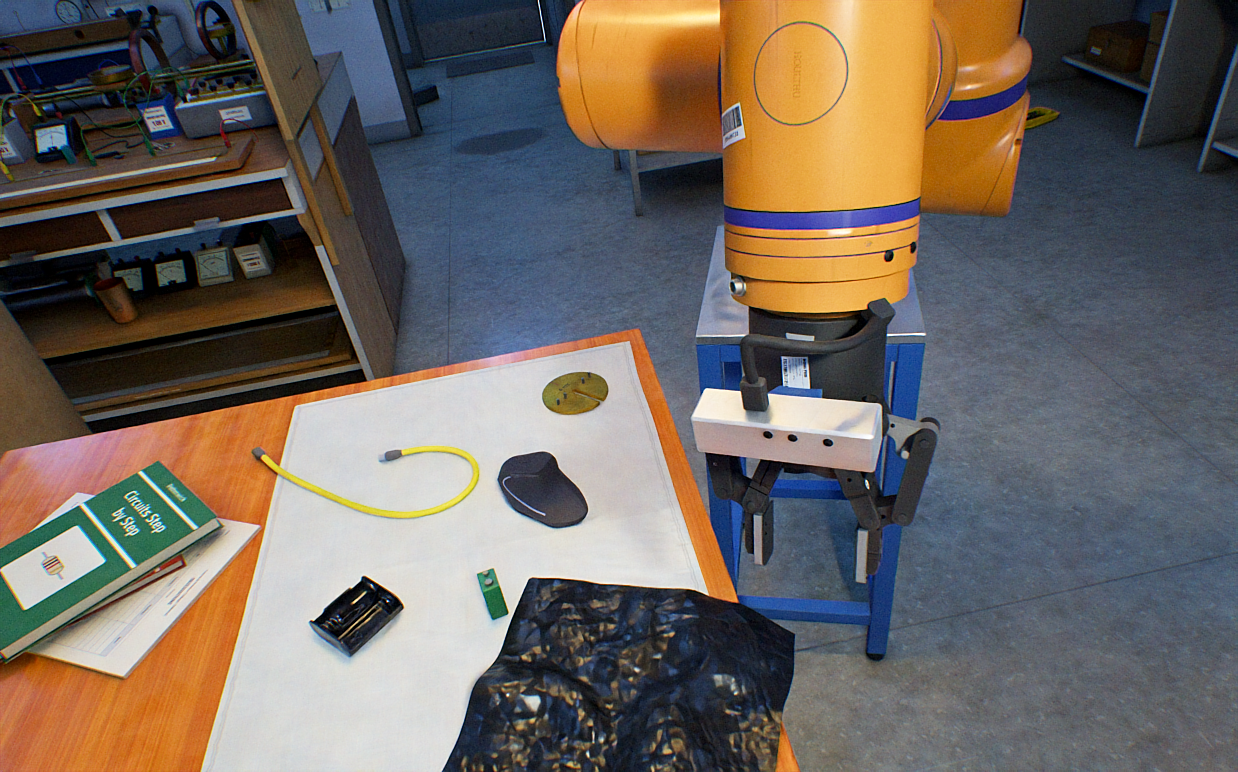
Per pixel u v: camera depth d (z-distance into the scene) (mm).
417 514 925
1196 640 1519
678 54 497
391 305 2808
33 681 808
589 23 524
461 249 3304
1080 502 1824
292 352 2498
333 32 4217
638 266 2996
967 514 1836
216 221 1950
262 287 2313
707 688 695
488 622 796
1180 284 2467
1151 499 1805
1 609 845
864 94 358
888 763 1405
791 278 393
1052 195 3044
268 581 878
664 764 632
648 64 506
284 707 747
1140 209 2874
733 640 730
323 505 967
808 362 418
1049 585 1657
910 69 364
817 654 1595
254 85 2190
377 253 2750
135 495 972
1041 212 2947
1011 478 1909
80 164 2106
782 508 1922
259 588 871
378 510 936
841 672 1556
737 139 391
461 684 743
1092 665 1504
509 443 1018
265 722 736
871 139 366
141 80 2261
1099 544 1724
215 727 739
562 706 695
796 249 387
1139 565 1669
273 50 1853
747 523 504
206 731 737
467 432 1047
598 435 1010
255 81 2188
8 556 911
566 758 667
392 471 1003
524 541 878
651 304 2762
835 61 353
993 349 2321
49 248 1931
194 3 4038
